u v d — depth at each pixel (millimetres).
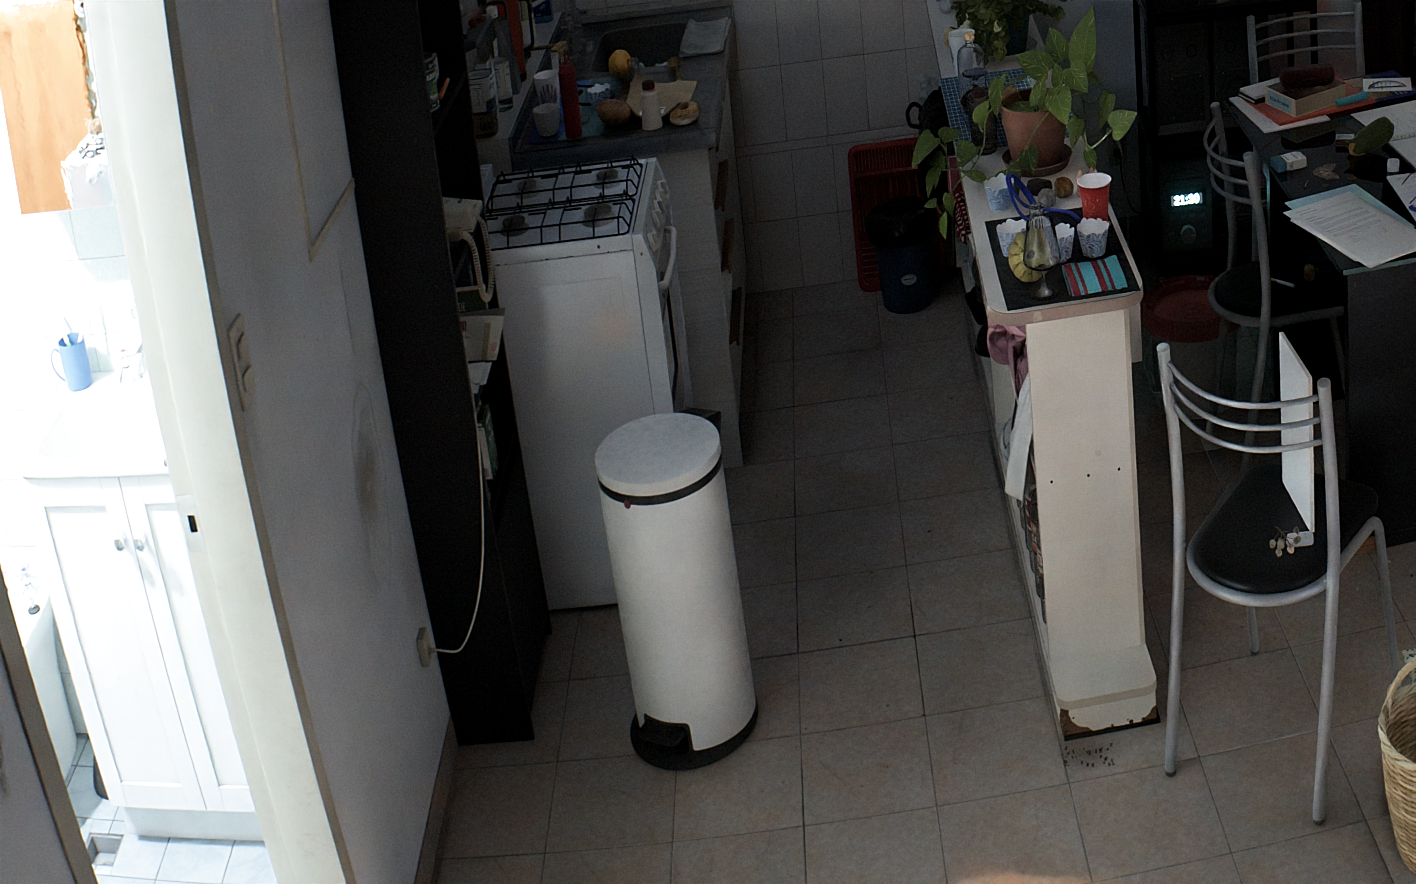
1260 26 5632
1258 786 3676
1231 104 5209
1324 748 3533
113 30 2368
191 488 2541
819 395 5396
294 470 2851
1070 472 3868
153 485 3089
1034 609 4283
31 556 3437
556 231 4197
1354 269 4101
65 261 3355
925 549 4589
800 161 6049
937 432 5169
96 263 3378
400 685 3356
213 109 2610
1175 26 5930
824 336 5775
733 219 5209
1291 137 4937
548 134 4712
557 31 5552
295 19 3135
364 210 3478
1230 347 5197
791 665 4114
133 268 2452
